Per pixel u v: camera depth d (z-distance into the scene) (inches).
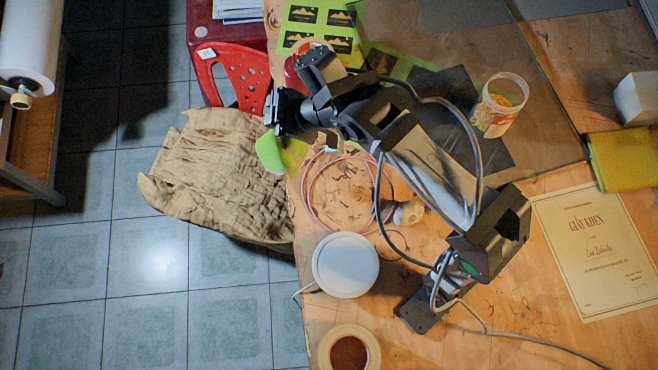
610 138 44.96
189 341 67.98
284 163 36.39
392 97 25.72
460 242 24.11
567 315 39.97
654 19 48.74
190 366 66.85
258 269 71.30
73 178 76.71
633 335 39.38
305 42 46.74
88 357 67.48
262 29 62.24
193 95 81.57
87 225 74.02
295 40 49.67
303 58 27.47
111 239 73.21
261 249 72.33
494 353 39.04
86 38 85.82
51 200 71.96
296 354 67.17
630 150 44.51
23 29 57.07
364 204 43.51
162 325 68.78
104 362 67.22
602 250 41.76
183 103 81.07
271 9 51.06
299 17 50.64
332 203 43.59
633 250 41.73
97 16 87.42
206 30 62.25
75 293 70.52
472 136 24.25
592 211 42.97
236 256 72.02
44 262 72.16
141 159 77.66
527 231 25.85
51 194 70.99
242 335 68.14
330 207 43.46
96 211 74.77
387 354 39.13
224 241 72.83
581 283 40.83
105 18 87.25
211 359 67.12
